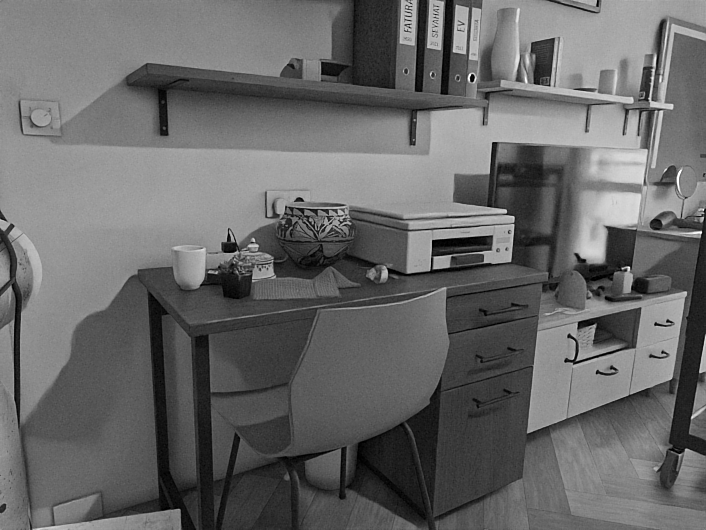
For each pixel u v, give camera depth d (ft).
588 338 6.933
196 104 4.907
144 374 5.121
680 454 5.740
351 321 3.211
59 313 4.624
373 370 3.439
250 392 4.539
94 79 4.432
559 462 6.262
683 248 7.795
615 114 8.291
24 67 4.163
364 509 5.342
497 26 6.413
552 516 5.311
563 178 6.811
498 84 6.231
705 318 5.425
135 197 4.777
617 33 7.946
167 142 4.834
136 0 4.488
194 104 4.897
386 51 5.089
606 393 7.025
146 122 4.708
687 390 5.637
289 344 5.924
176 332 5.211
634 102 8.496
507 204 6.348
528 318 5.183
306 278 4.639
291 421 3.284
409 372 3.673
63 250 4.549
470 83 5.528
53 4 4.186
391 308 3.330
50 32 4.210
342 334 3.218
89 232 4.630
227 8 4.893
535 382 6.145
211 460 3.741
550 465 6.197
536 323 5.264
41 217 4.416
